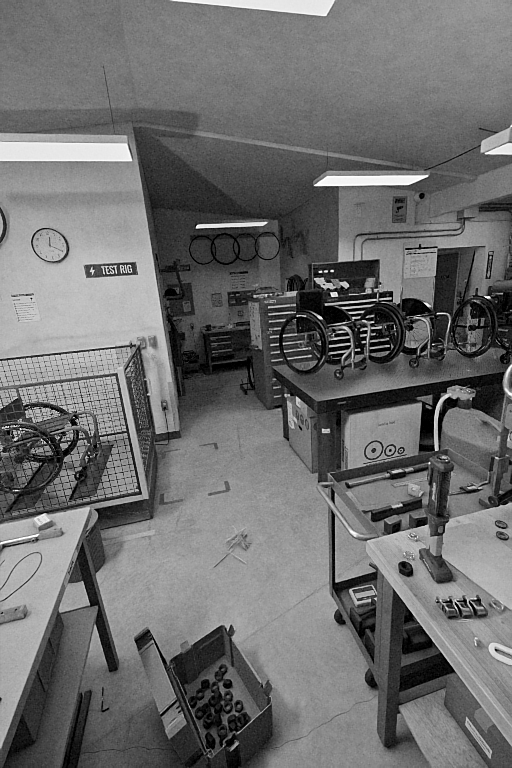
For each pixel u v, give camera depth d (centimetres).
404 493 146.6
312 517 254.0
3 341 335.1
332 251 493.3
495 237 531.8
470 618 81.6
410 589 90.2
